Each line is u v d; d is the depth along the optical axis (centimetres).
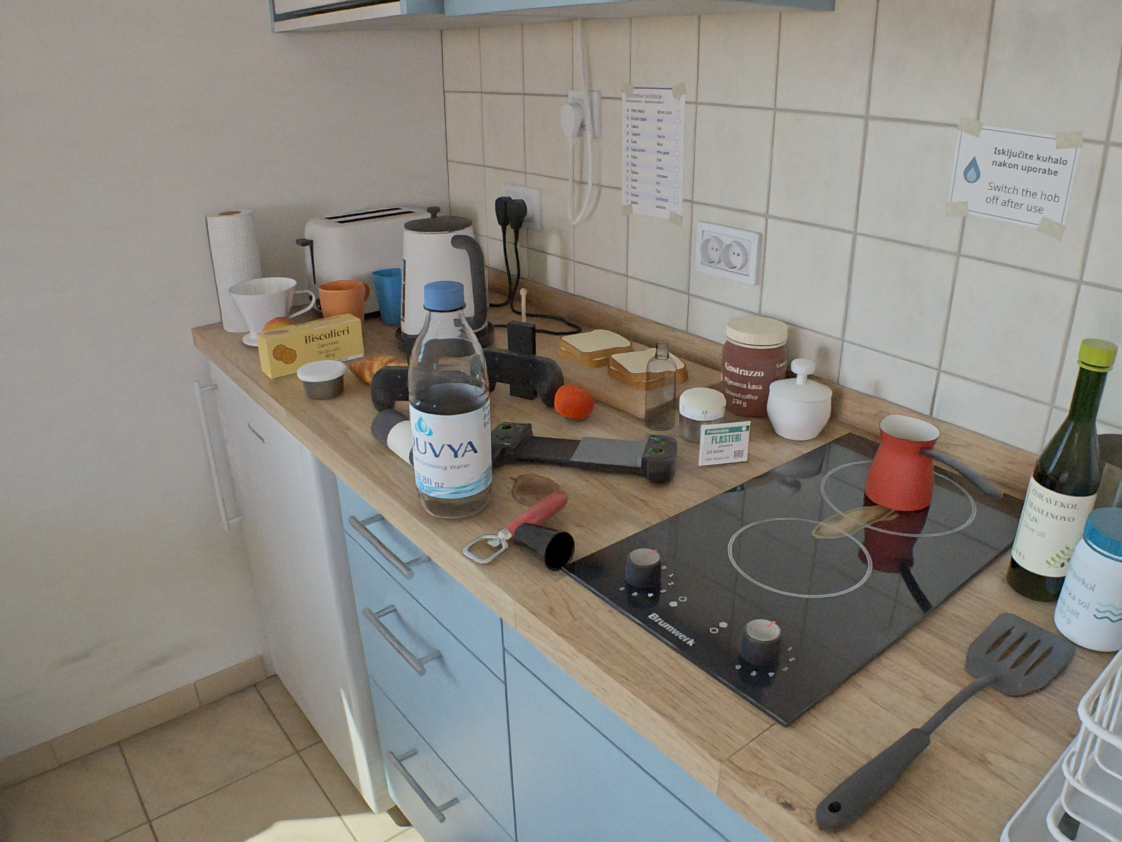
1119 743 44.5
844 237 110.6
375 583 122.6
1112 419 88.7
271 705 188.1
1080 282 87.9
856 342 113.8
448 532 90.7
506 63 158.0
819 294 116.5
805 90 108.7
